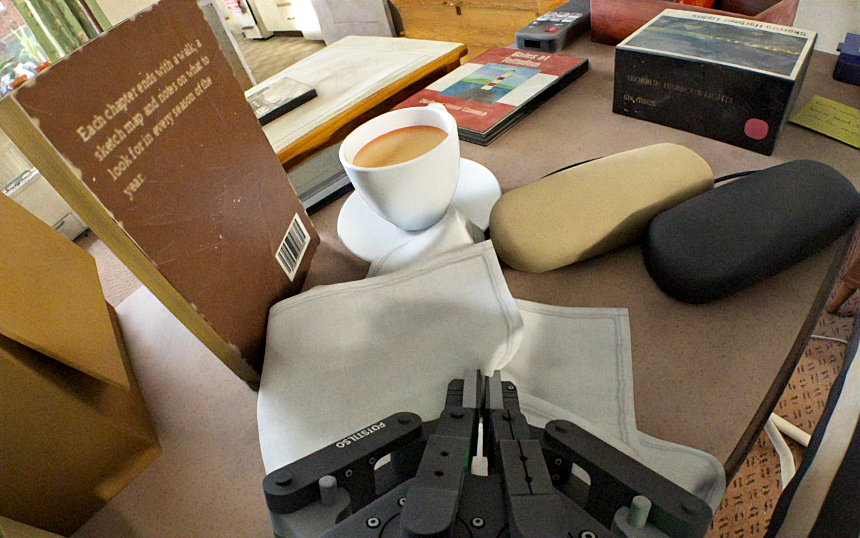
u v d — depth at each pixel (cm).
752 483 68.6
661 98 30.2
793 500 11.2
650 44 29.0
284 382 21.7
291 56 352.5
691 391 18.3
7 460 17.6
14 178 214.8
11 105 11.5
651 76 29.5
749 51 25.1
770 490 66.5
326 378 21.5
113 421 21.4
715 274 18.5
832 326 80.8
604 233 22.8
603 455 11.7
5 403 16.5
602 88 38.1
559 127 35.3
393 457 14.3
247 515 20.7
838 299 78.9
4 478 17.8
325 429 19.0
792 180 19.5
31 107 11.9
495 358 17.6
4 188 212.7
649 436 17.5
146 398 28.1
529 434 13.1
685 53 26.8
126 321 34.9
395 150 27.7
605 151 31.5
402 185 24.9
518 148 34.7
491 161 34.4
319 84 59.5
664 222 20.6
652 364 19.8
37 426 18.1
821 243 18.6
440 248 25.2
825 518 9.5
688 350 19.6
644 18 38.3
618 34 42.4
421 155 26.4
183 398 27.1
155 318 33.8
